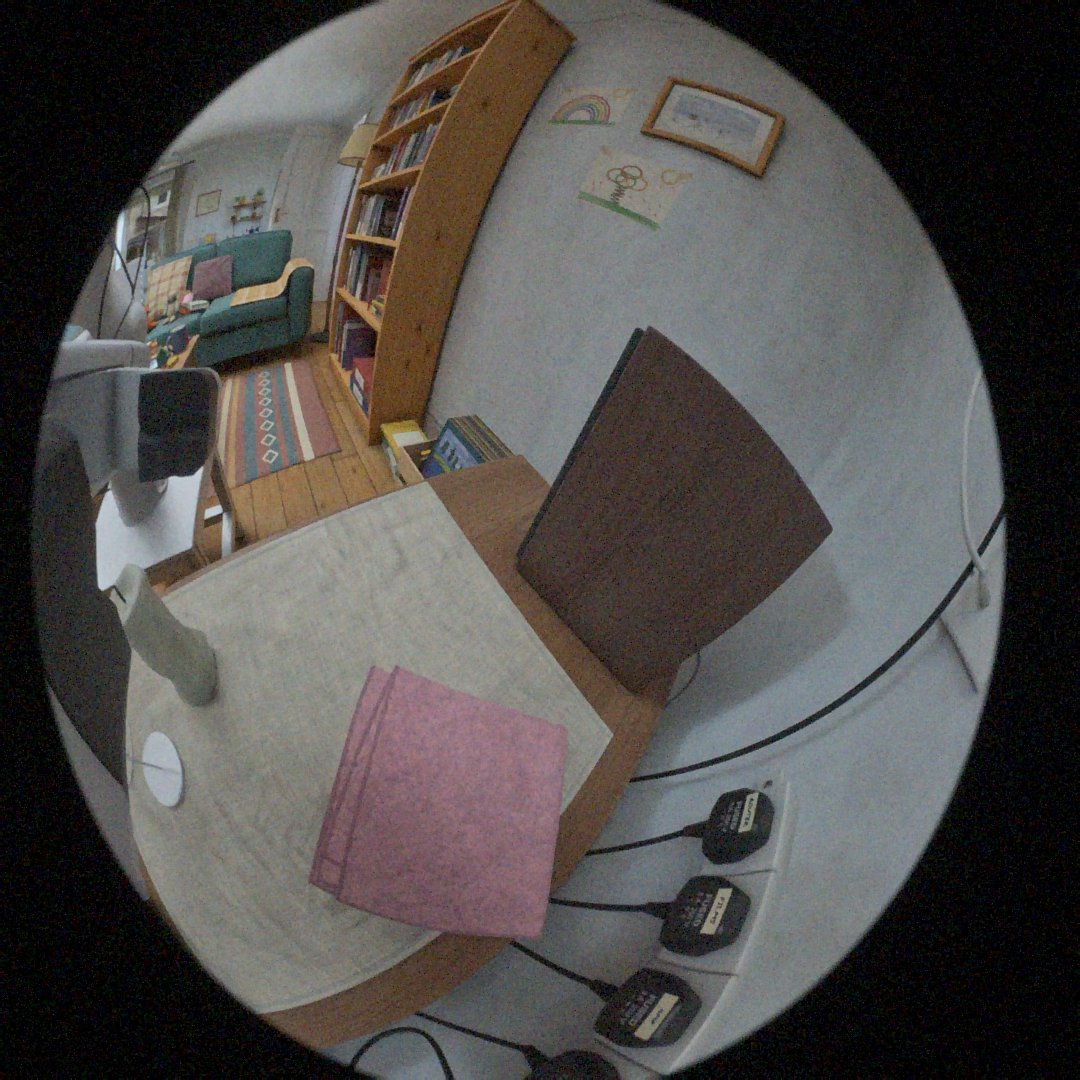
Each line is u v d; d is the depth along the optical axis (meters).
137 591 0.052
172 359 0.356
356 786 0.146
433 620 0.264
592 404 0.745
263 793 0.106
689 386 0.163
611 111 0.270
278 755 0.131
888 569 0.102
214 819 0.063
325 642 0.204
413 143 0.459
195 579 0.154
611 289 0.582
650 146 0.295
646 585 0.242
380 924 0.084
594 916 0.133
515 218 0.656
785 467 0.135
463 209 0.647
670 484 0.199
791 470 0.132
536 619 0.314
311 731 0.157
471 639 0.269
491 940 0.101
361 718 0.180
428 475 1.005
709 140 0.183
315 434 1.064
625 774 0.235
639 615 0.257
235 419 0.881
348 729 0.173
